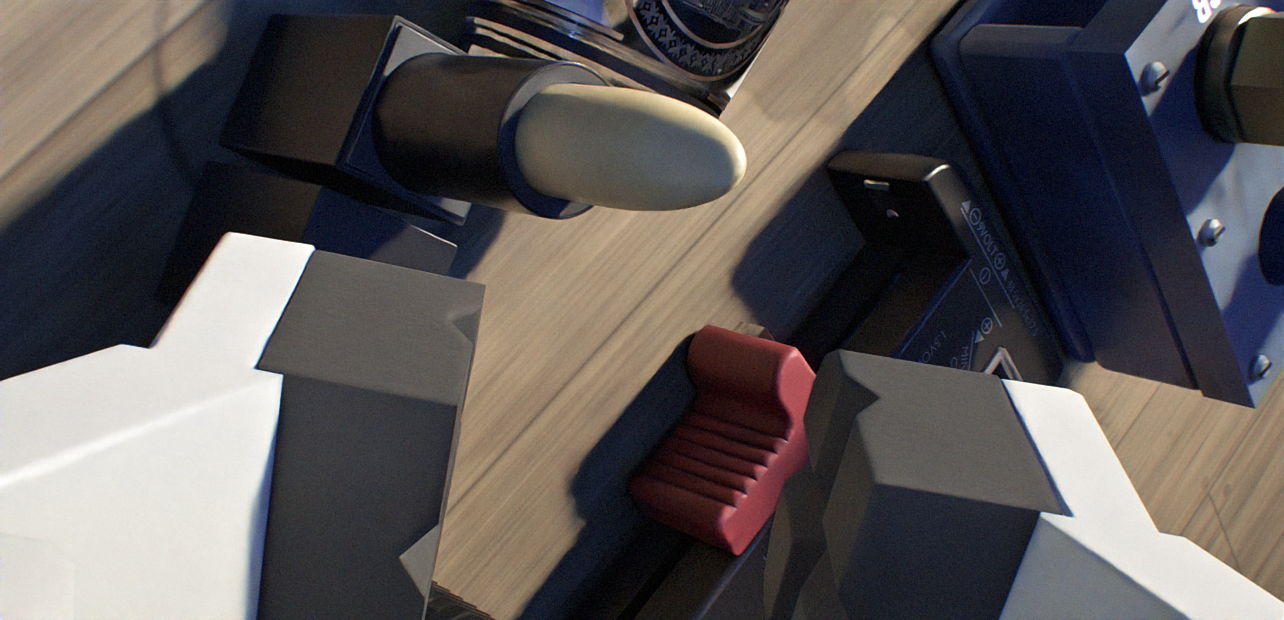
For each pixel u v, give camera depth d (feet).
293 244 0.263
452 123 0.520
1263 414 1.263
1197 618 0.207
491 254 0.755
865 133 0.905
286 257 0.257
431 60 0.560
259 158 0.643
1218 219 0.889
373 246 0.579
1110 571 0.218
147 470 0.200
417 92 0.544
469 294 0.260
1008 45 0.870
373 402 0.224
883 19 0.899
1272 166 0.918
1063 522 0.228
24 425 0.189
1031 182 0.944
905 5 0.908
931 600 0.238
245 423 0.216
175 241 0.652
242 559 0.229
